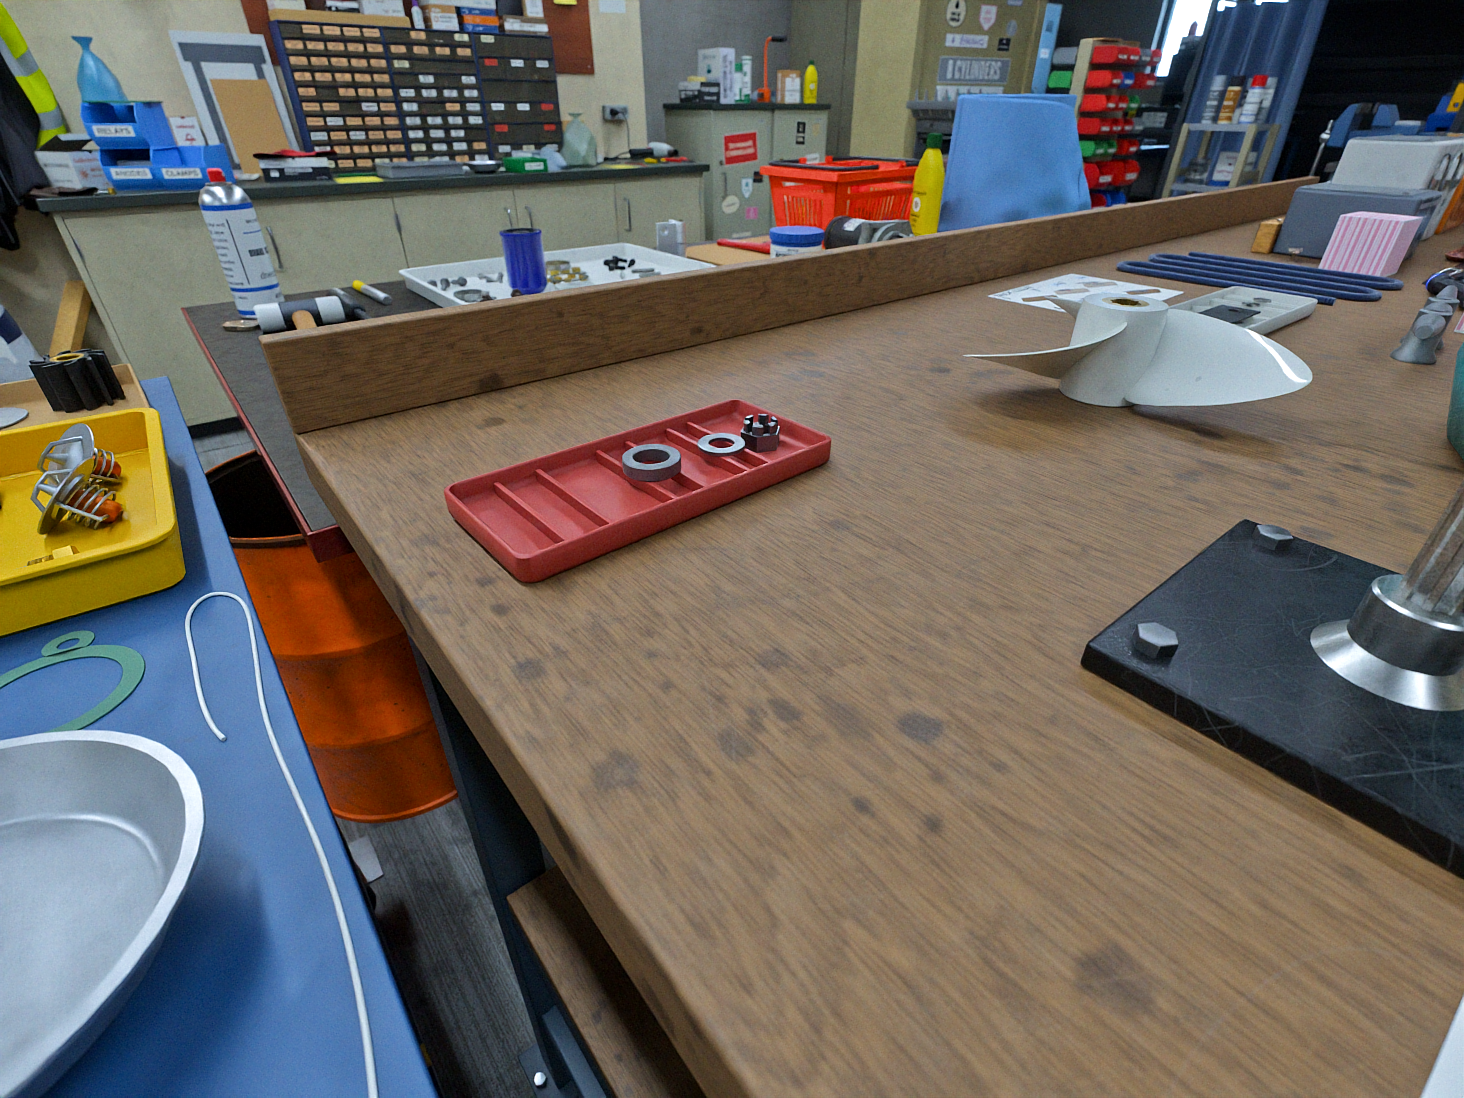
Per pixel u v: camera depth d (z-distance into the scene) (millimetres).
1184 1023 164
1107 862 198
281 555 949
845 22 4930
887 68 4149
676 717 245
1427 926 183
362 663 1071
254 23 2667
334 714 1107
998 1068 156
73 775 248
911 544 341
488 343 502
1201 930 182
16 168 2254
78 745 247
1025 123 1557
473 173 2913
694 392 519
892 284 746
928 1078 154
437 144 3078
